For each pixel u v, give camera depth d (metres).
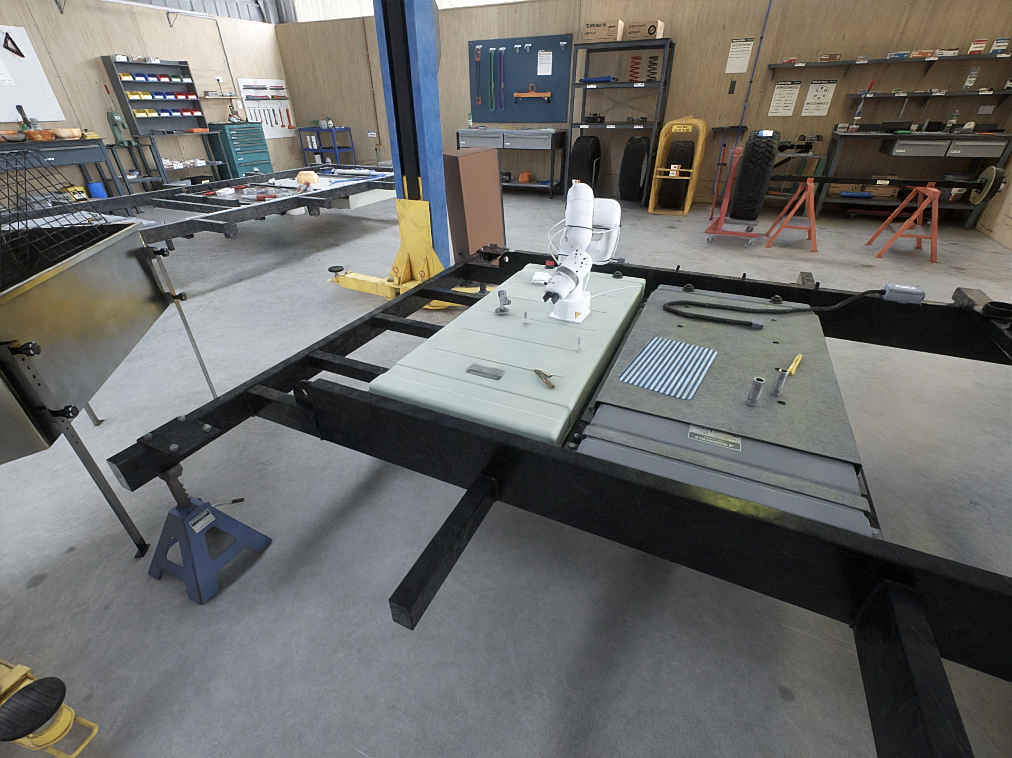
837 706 1.136
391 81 2.855
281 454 1.965
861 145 5.521
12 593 1.426
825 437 1.125
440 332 1.657
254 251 4.650
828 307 1.821
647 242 4.770
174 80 6.650
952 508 1.670
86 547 1.568
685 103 6.051
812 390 1.304
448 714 1.128
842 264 4.063
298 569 1.481
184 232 3.389
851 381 2.411
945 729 0.638
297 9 7.980
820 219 5.530
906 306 1.823
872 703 0.778
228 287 3.752
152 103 6.628
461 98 7.247
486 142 6.892
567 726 1.104
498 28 6.563
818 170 5.288
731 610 1.347
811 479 1.014
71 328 1.396
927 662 0.712
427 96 2.775
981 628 0.798
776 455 1.080
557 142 6.695
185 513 1.384
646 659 1.232
